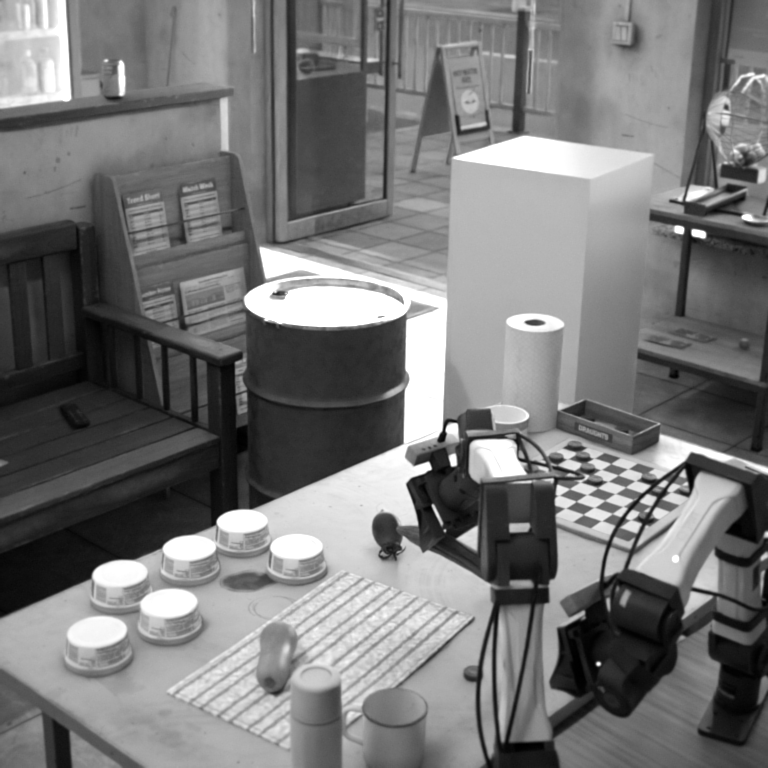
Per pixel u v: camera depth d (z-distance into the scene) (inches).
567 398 173.36
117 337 165.70
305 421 144.97
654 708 79.46
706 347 194.08
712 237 203.33
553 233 167.72
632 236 177.60
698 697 80.60
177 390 168.11
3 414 154.04
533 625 66.57
